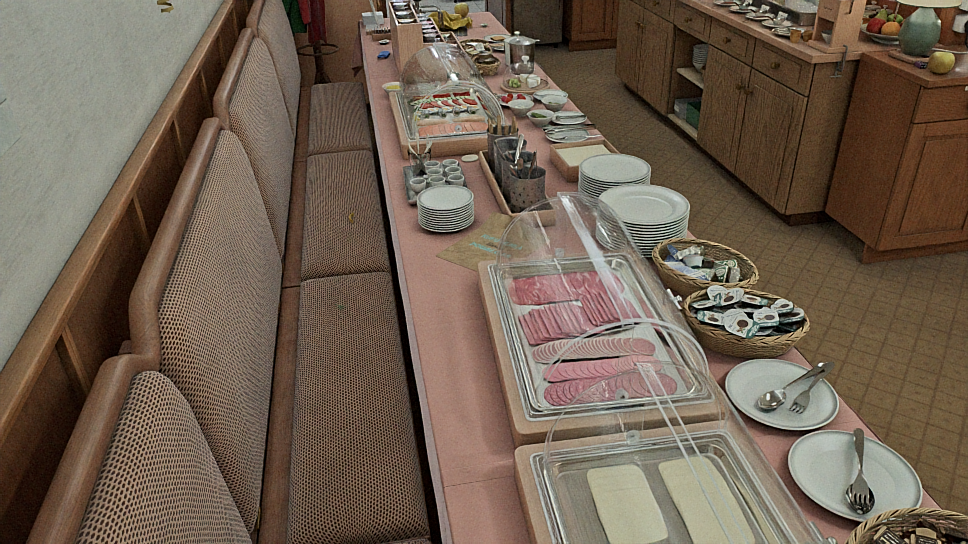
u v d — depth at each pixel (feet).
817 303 10.064
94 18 4.913
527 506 3.833
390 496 5.369
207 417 4.459
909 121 9.648
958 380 8.627
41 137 3.883
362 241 8.703
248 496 4.885
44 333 3.426
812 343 9.301
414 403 8.508
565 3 21.319
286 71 11.301
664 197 6.544
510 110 9.721
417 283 6.077
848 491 4.018
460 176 7.431
